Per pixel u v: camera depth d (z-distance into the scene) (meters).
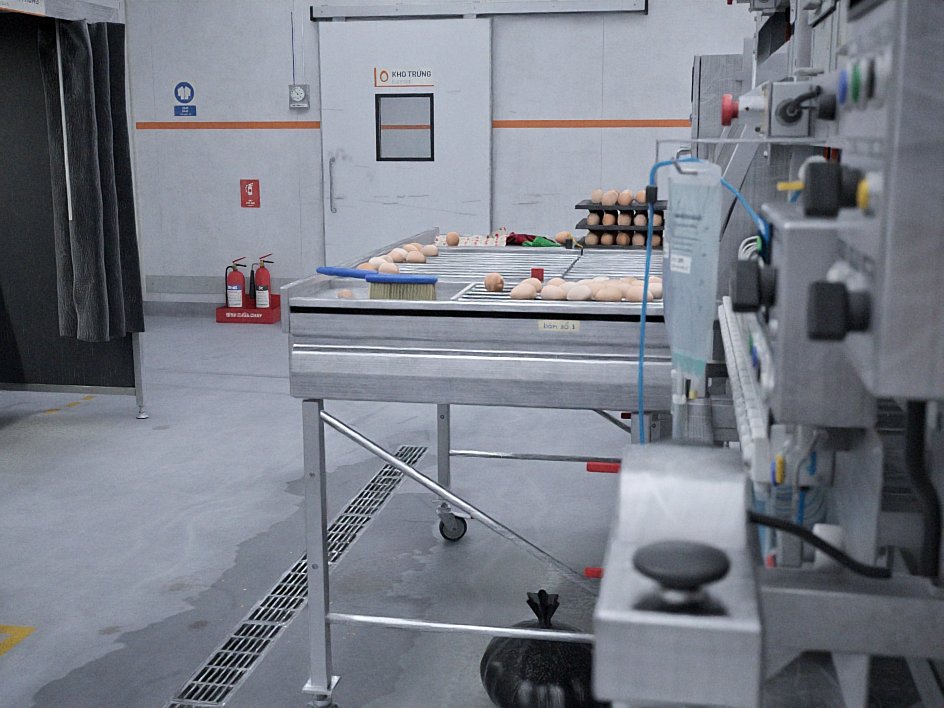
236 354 7.584
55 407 6.143
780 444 1.251
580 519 4.346
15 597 3.637
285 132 8.705
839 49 1.325
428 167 8.495
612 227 3.530
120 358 5.865
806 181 0.776
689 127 8.167
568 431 5.616
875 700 1.640
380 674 3.113
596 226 3.538
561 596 3.629
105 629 3.400
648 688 0.648
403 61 8.381
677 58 8.093
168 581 3.762
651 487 0.756
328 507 4.495
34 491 4.708
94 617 3.485
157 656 3.224
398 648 3.269
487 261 3.291
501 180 8.478
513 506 4.499
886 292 0.686
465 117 8.377
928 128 0.664
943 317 0.682
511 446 5.353
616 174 8.320
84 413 6.010
